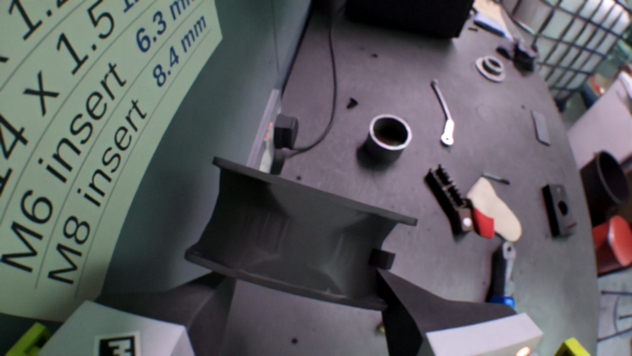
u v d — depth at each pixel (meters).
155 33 0.115
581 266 0.379
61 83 0.068
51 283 0.068
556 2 0.922
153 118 0.133
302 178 0.457
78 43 0.071
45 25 0.053
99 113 0.092
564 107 1.768
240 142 0.293
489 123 0.540
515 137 0.526
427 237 0.414
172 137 0.159
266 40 0.309
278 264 0.088
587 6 0.898
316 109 0.530
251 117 0.315
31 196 0.061
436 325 0.069
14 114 0.050
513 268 0.386
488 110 0.559
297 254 0.090
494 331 0.060
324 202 0.093
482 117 0.547
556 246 0.403
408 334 0.075
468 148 0.503
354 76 0.581
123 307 0.065
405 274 0.385
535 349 0.311
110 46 0.088
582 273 0.372
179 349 0.056
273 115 0.386
